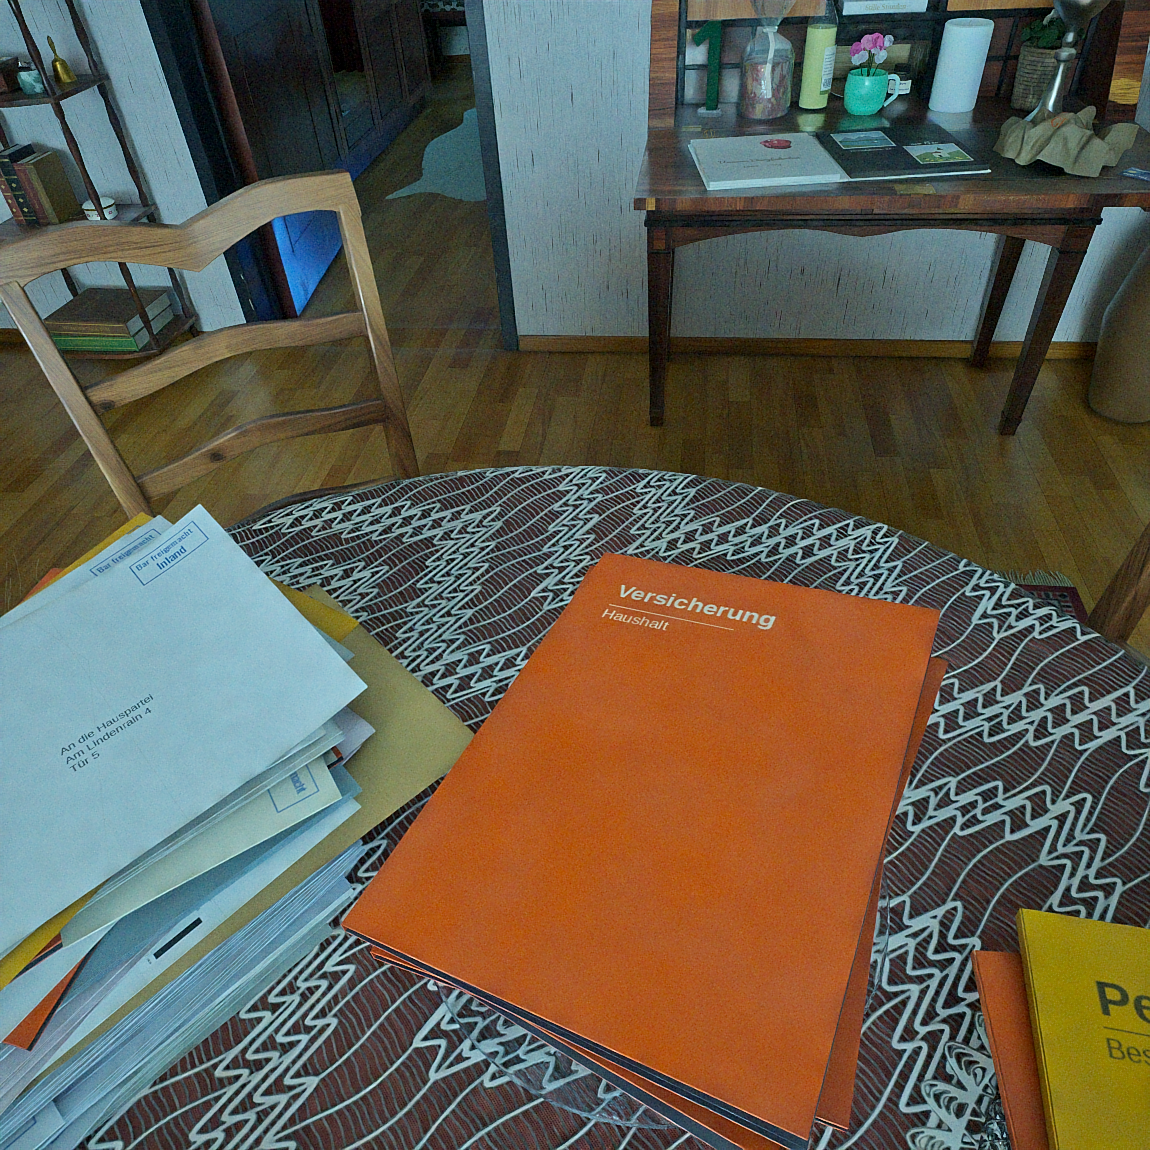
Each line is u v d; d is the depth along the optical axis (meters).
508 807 0.483
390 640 0.763
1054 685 0.684
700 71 2.026
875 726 0.485
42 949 0.461
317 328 1.118
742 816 0.453
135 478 1.075
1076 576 1.919
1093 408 2.415
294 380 2.796
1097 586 1.892
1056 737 0.647
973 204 1.529
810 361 2.714
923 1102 0.473
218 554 0.612
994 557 1.981
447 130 4.977
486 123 2.401
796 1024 0.368
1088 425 2.365
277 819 0.504
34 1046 0.439
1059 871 0.569
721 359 2.754
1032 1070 0.429
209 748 0.515
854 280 2.576
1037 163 1.622
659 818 0.461
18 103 2.227
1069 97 1.950
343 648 0.567
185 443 2.538
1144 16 1.745
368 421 1.195
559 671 0.562
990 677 0.696
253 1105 0.489
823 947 0.392
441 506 0.905
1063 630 0.725
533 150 2.444
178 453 2.499
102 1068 0.473
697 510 0.878
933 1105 0.469
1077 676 0.688
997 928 0.541
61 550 2.182
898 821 0.601
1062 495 2.139
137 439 2.570
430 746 0.583
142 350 2.727
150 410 2.697
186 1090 0.495
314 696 0.532
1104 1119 0.397
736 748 0.489
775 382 2.628
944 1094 0.473
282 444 2.507
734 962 0.393
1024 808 0.605
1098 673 0.689
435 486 0.930
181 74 2.427
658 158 1.768
